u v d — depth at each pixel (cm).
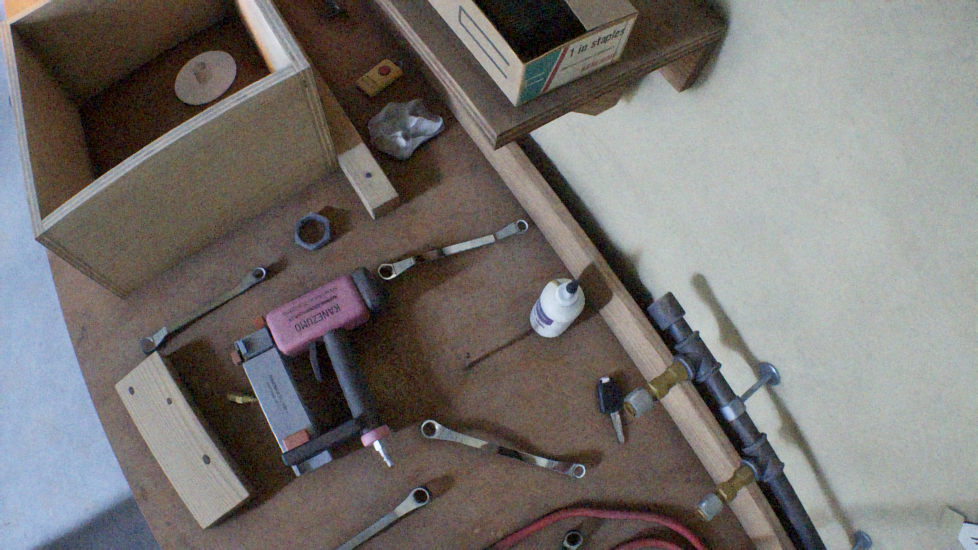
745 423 54.5
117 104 87.4
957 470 34.6
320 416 73.2
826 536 58.9
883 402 41.5
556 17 34.4
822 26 30.8
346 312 72.1
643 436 75.1
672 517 71.4
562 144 74.5
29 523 133.6
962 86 23.2
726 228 53.2
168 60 91.0
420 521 69.5
